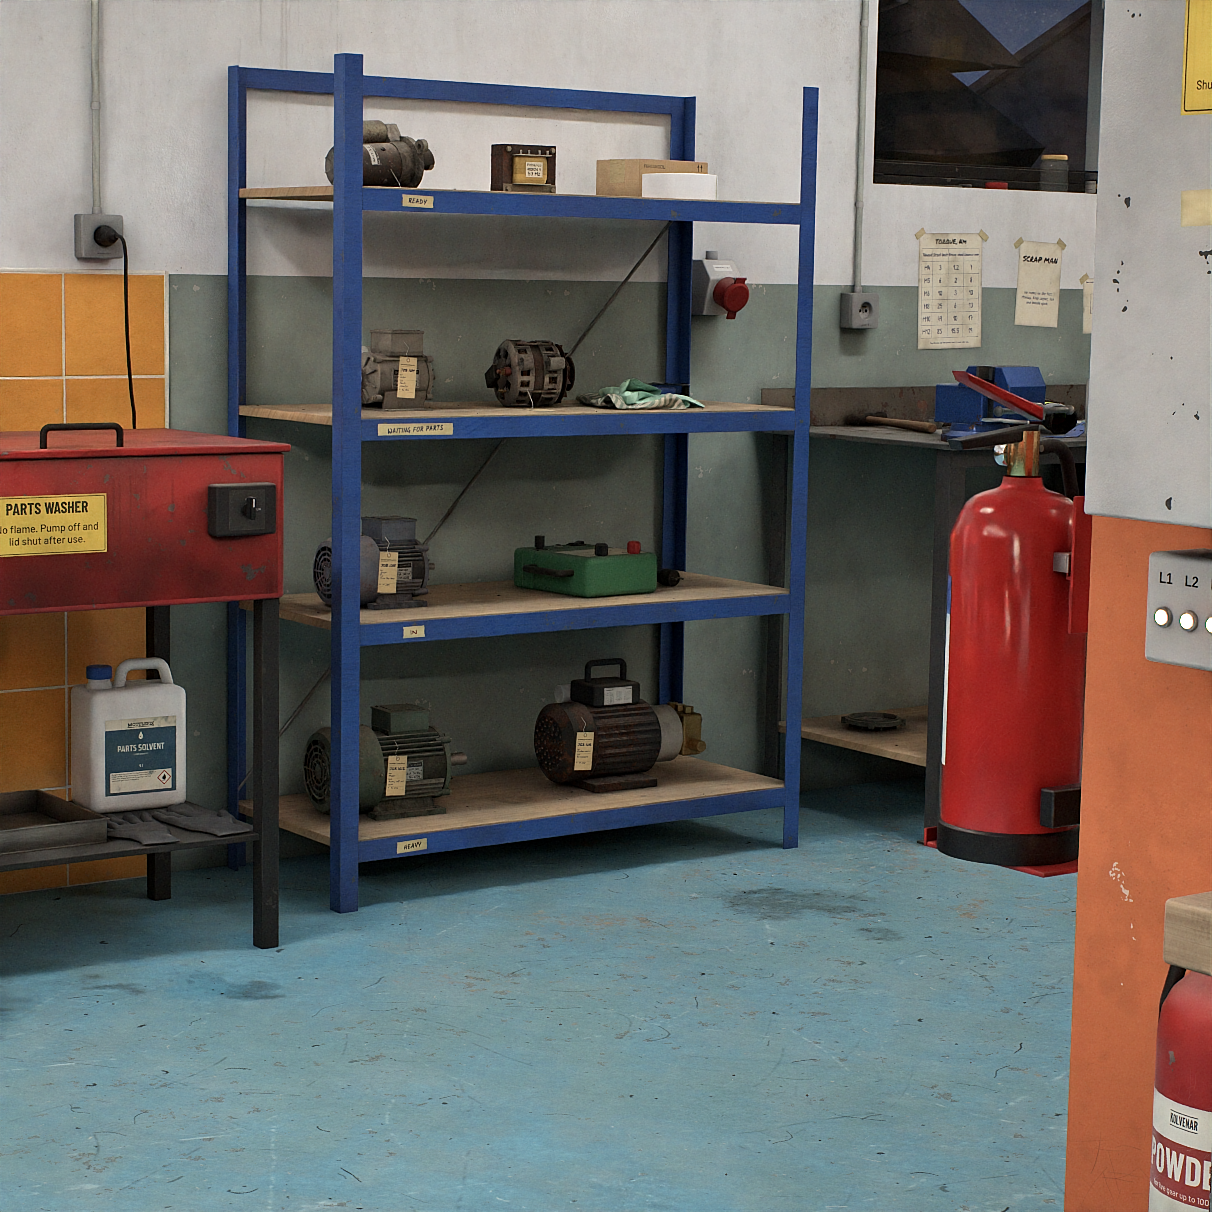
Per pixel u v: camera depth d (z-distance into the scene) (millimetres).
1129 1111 2536
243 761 5409
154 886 5120
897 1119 3872
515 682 5812
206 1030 4261
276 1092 3947
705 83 5932
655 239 5873
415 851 5134
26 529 4405
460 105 5564
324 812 5254
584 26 5724
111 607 4513
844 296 6220
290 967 4655
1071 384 6667
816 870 5493
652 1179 3596
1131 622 2497
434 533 5615
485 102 5571
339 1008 4402
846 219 6217
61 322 5086
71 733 4956
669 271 5902
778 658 6138
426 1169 3620
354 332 4925
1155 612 2366
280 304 5368
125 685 4952
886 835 5851
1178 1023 2251
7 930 4878
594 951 4803
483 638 5749
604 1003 4461
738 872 5461
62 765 5191
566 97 5689
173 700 4939
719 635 6134
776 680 6149
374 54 5430
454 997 4481
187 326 5252
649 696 6034
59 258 5077
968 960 4787
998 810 2718
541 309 5742
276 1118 3826
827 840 5788
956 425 5675
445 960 4721
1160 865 2485
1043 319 6629
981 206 6464
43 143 5032
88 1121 3797
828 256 6198
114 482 4489
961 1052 4215
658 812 5475
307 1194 3514
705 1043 4239
